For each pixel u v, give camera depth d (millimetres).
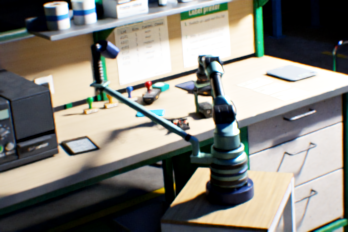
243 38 4051
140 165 3022
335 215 3808
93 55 2746
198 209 2703
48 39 3169
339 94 3627
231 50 4022
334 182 3748
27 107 2872
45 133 3041
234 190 2712
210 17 3890
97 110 3469
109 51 2757
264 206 2684
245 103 3417
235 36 4016
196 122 3233
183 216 2661
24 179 2802
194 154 2737
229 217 2626
